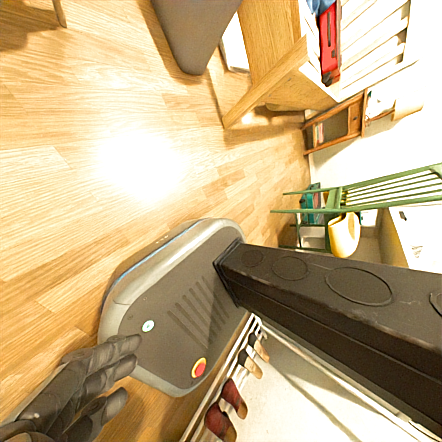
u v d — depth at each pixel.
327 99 1.024
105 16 0.332
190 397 0.611
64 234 0.310
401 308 0.124
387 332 0.117
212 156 0.620
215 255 0.336
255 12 0.384
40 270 0.287
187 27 0.383
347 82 1.302
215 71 0.602
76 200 0.321
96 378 0.088
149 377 0.236
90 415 0.082
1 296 0.254
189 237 0.302
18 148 0.258
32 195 0.274
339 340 0.170
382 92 1.220
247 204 0.844
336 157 1.712
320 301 0.161
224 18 0.377
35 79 0.266
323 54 0.912
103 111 0.344
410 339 0.107
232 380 0.630
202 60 0.480
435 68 0.999
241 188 0.790
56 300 0.306
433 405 0.124
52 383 0.058
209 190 0.619
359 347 0.151
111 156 0.363
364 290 0.150
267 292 0.236
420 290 0.129
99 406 0.087
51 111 0.284
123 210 0.391
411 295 0.129
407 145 1.285
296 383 0.728
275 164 1.108
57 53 0.283
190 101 0.522
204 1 0.329
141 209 0.426
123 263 0.344
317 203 1.988
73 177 0.315
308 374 0.739
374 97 1.266
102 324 0.193
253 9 0.383
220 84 0.629
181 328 0.277
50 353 0.303
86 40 0.312
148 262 0.270
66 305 0.318
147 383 0.239
